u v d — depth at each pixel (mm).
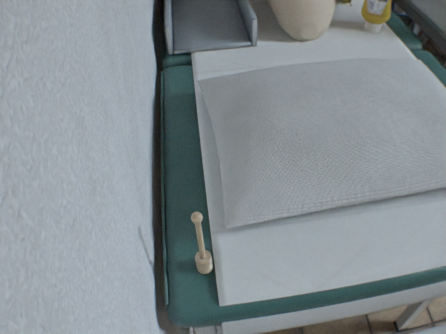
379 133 513
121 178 370
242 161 517
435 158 507
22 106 164
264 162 505
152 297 459
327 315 502
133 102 488
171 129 665
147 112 618
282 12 805
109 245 295
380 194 503
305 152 504
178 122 676
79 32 264
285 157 503
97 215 273
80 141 251
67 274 198
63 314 183
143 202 486
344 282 468
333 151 501
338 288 468
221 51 829
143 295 404
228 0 981
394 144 507
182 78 766
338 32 884
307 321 508
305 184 489
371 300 491
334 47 836
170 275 486
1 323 123
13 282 138
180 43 832
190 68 789
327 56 810
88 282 231
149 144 605
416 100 557
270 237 515
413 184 505
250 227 527
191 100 717
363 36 873
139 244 423
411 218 527
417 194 556
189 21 903
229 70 778
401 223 522
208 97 637
